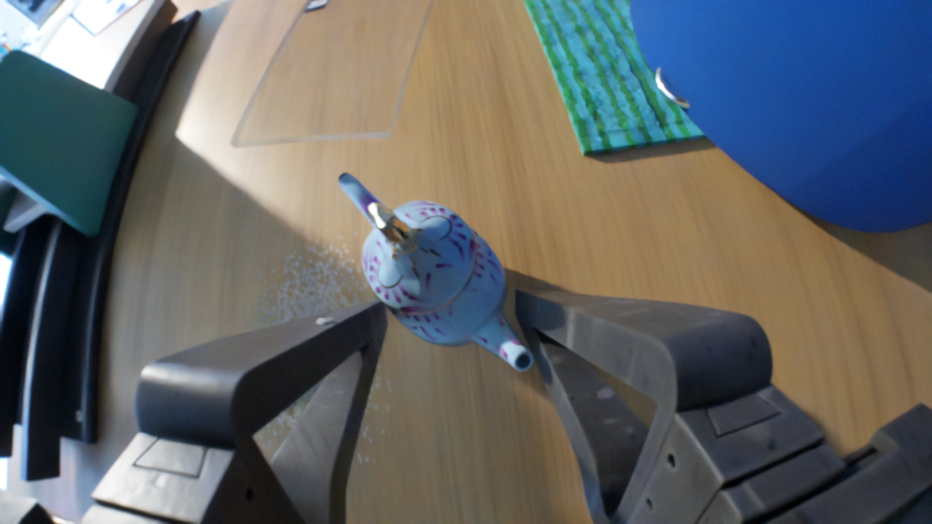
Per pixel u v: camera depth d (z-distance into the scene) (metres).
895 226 0.100
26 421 0.134
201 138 0.222
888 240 0.120
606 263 0.146
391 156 0.182
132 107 0.239
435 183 0.172
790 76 0.083
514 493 0.123
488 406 0.136
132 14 0.271
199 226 0.193
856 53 0.059
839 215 0.112
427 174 0.174
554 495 0.121
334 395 0.082
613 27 0.184
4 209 0.198
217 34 0.277
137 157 0.235
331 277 0.165
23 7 0.721
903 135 0.062
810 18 0.064
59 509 0.146
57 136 0.166
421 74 0.198
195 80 0.254
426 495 0.128
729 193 0.146
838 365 0.111
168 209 0.206
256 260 0.177
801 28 0.068
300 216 0.180
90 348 0.173
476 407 0.137
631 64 0.173
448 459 0.132
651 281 0.141
